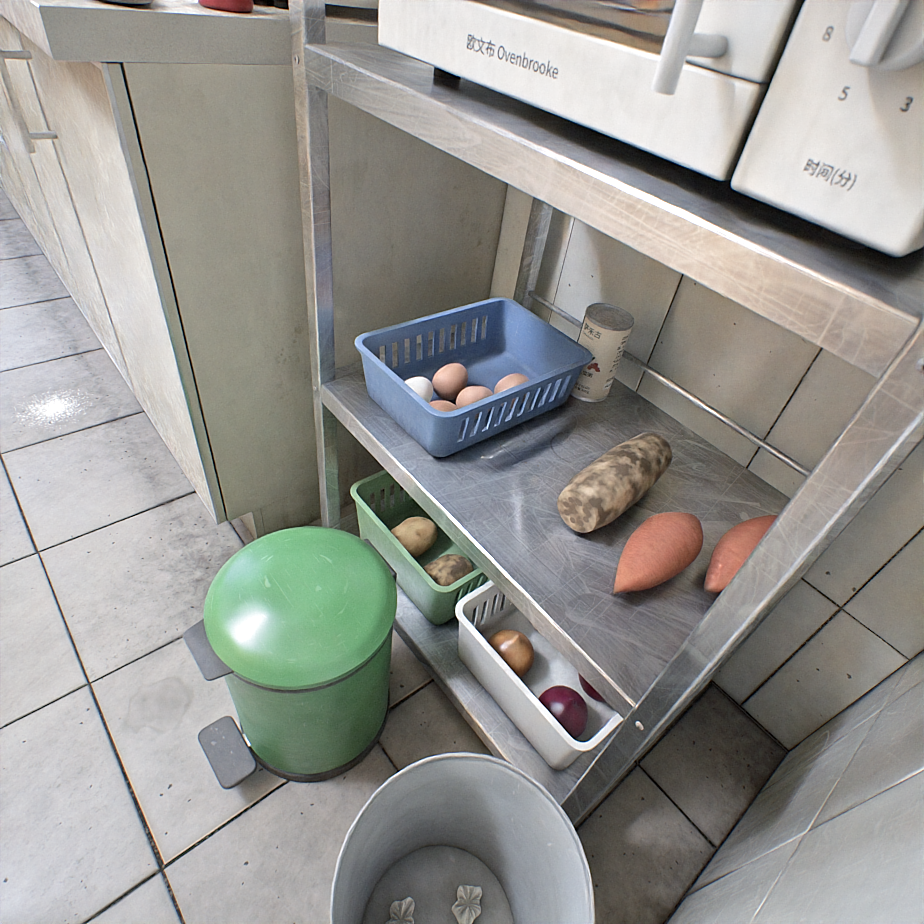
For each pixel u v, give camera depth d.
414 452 0.701
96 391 1.321
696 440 0.803
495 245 1.002
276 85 0.628
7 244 1.747
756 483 0.753
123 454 1.192
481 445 0.729
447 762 0.600
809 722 0.875
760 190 0.295
